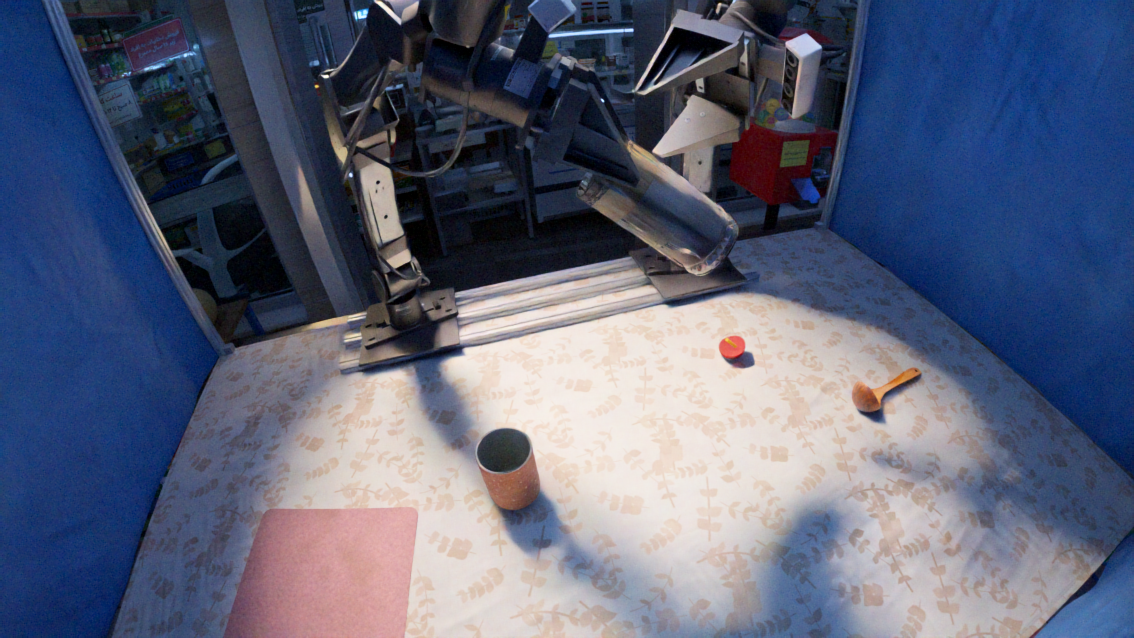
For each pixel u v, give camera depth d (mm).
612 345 785
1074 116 428
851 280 883
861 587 412
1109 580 288
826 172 1203
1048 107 463
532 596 457
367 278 1484
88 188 515
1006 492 455
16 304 369
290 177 1053
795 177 1192
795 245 1013
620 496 553
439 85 343
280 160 1019
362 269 1438
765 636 392
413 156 2431
